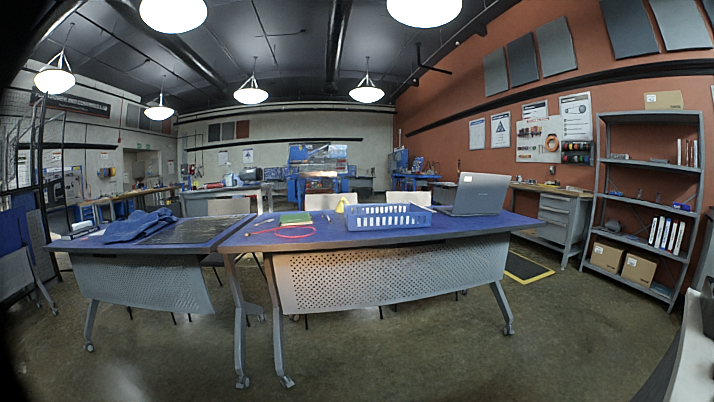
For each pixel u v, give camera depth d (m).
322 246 0.675
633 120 1.179
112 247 0.424
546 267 2.020
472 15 2.833
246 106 7.160
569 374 0.702
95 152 2.244
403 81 6.266
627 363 0.574
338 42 3.219
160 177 5.629
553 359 0.839
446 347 1.090
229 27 2.633
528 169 2.933
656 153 1.018
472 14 2.803
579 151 2.017
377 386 0.839
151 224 0.647
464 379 0.849
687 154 0.592
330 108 7.859
